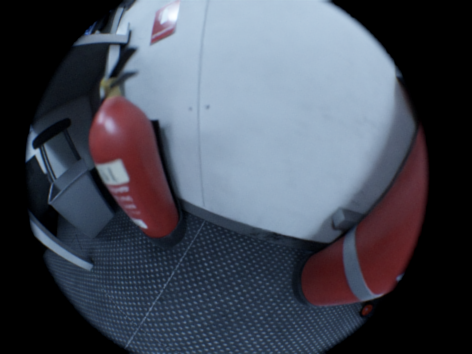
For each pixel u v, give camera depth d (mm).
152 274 268
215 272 322
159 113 269
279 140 208
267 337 105
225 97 196
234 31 103
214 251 389
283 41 93
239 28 96
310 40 70
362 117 101
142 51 151
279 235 378
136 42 127
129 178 174
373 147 111
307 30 57
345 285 88
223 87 185
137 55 160
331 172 192
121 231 365
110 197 497
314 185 227
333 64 79
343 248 157
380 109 64
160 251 351
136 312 122
